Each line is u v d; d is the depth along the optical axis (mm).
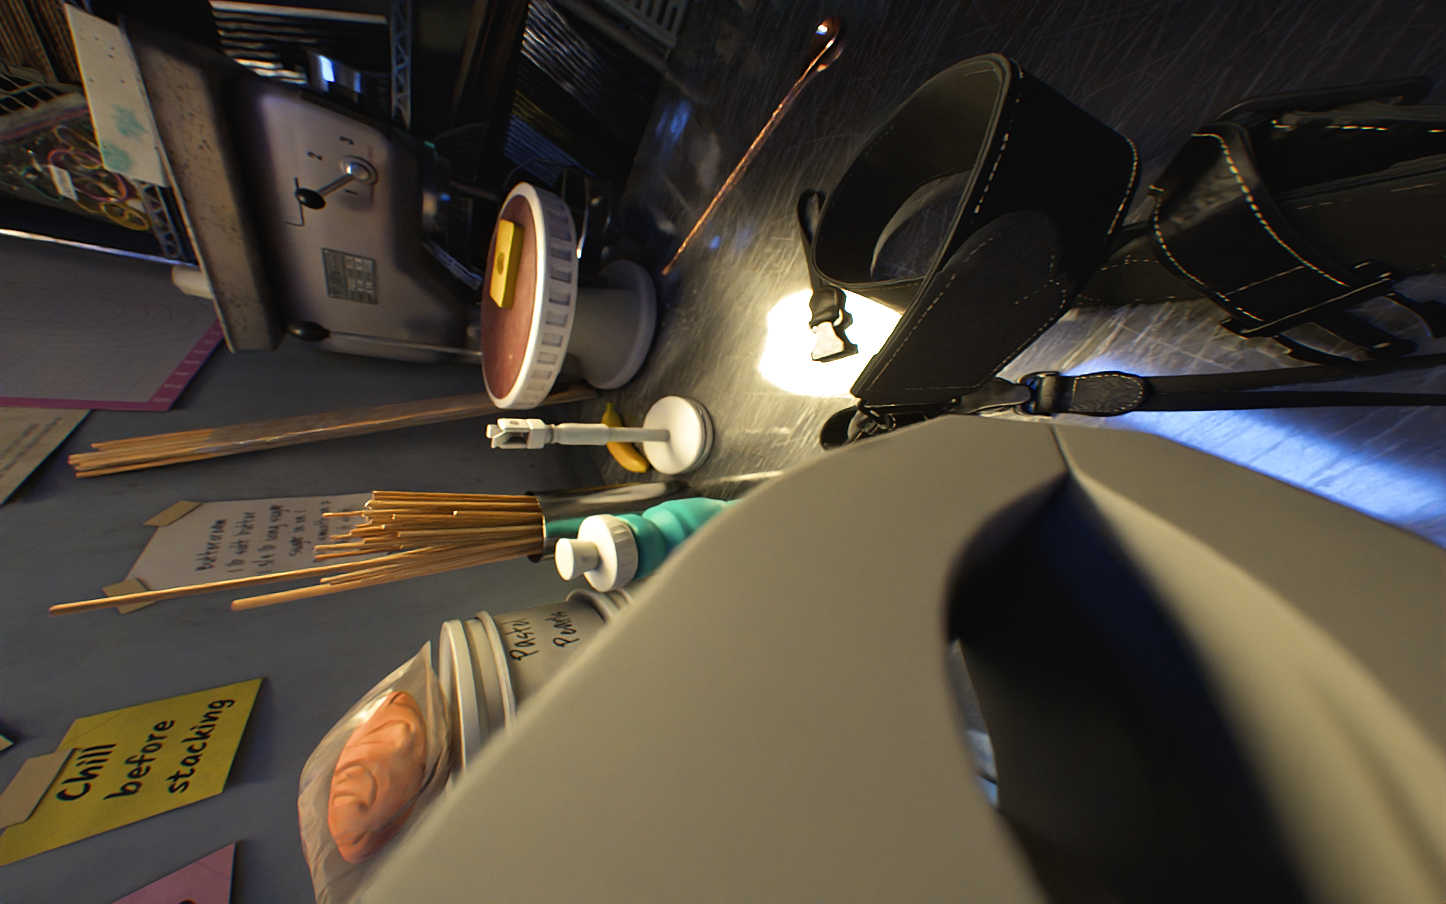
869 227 257
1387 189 102
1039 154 119
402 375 826
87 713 301
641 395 550
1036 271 137
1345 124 106
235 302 570
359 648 400
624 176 1017
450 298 741
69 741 287
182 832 274
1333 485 142
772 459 356
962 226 124
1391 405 133
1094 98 190
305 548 461
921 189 254
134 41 379
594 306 516
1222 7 161
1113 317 185
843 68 298
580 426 380
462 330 803
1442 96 127
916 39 256
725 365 408
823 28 306
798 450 333
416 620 442
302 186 529
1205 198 112
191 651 352
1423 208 105
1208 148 113
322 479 548
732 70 398
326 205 554
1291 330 148
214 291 546
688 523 300
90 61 420
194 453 469
